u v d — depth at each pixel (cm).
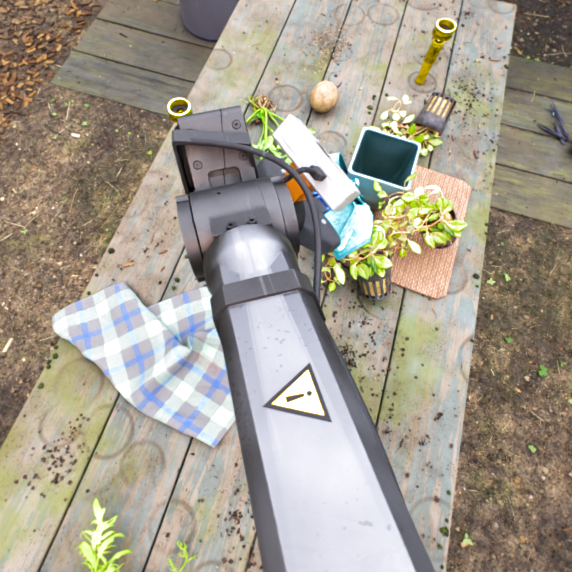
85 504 43.2
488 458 117.2
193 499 43.7
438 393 48.7
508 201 151.5
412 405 48.1
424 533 43.1
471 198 59.5
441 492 44.6
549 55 182.5
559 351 130.1
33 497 43.3
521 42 185.1
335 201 30.7
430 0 76.2
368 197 53.5
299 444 12.4
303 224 35.8
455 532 110.0
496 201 151.4
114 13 183.9
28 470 44.3
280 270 18.6
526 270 140.6
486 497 113.1
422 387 48.9
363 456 12.0
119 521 42.7
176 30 181.1
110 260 54.0
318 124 64.0
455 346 51.0
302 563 10.1
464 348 50.9
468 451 117.8
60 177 149.3
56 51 174.6
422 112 59.3
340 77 68.0
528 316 134.1
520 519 111.6
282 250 19.7
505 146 161.6
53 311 130.0
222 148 26.3
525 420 121.5
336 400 13.4
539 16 191.9
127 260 54.1
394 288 53.7
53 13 183.3
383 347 50.7
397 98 66.6
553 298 136.6
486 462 116.8
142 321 49.4
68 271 135.3
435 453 46.1
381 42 71.5
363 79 68.0
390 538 10.3
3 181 147.8
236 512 43.3
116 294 50.9
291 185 33.1
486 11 75.4
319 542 10.4
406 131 61.3
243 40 70.7
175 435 46.0
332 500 11.1
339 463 11.9
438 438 46.8
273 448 12.4
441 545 42.7
